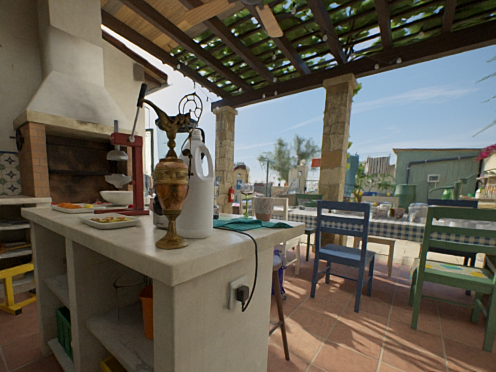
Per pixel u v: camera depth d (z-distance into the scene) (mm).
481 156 6075
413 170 7423
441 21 2704
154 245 576
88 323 944
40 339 1441
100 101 2669
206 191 637
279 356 1458
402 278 2752
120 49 3260
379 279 2710
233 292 655
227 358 684
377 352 1508
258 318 808
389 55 2989
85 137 2812
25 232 2657
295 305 2088
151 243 595
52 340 1422
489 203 4031
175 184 527
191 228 639
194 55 3422
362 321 1854
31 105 2132
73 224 844
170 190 525
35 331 1660
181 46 3561
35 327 1706
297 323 1814
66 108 2359
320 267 3076
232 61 3860
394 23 2851
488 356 1490
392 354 1494
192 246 573
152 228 794
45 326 1396
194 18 1927
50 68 2429
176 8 2768
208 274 578
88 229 758
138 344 825
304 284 2535
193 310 550
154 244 586
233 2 1749
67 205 1215
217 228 803
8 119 2462
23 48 2493
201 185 627
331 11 2652
